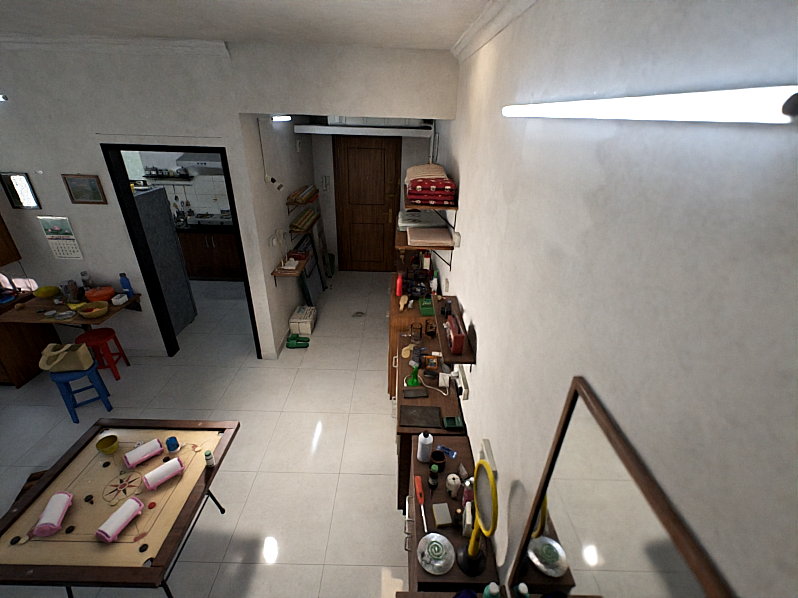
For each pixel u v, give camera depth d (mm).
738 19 463
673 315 557
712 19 501
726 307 468
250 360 3808
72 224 3178
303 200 4022
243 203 3086
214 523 2304
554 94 1009
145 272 3377
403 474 2189
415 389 2326
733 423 454
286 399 3310
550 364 986
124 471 1906
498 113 1576
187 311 4275
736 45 464
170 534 1617
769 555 407
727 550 458
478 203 1915
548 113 960
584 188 833
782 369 399
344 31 2105
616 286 702
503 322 1420
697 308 513
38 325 3500
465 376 2114
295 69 2641
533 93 1168
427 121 4991
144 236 3339
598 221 771
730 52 473
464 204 2313
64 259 3329
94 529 1646
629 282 663
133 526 1663
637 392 634
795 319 387
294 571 2077
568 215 907
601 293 752
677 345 547
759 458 421
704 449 495
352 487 2553
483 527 1253
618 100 661
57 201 3086
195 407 3189
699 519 500
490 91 1726
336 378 3590
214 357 3835
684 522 525
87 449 2026
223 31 2214
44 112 2775
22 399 3215
